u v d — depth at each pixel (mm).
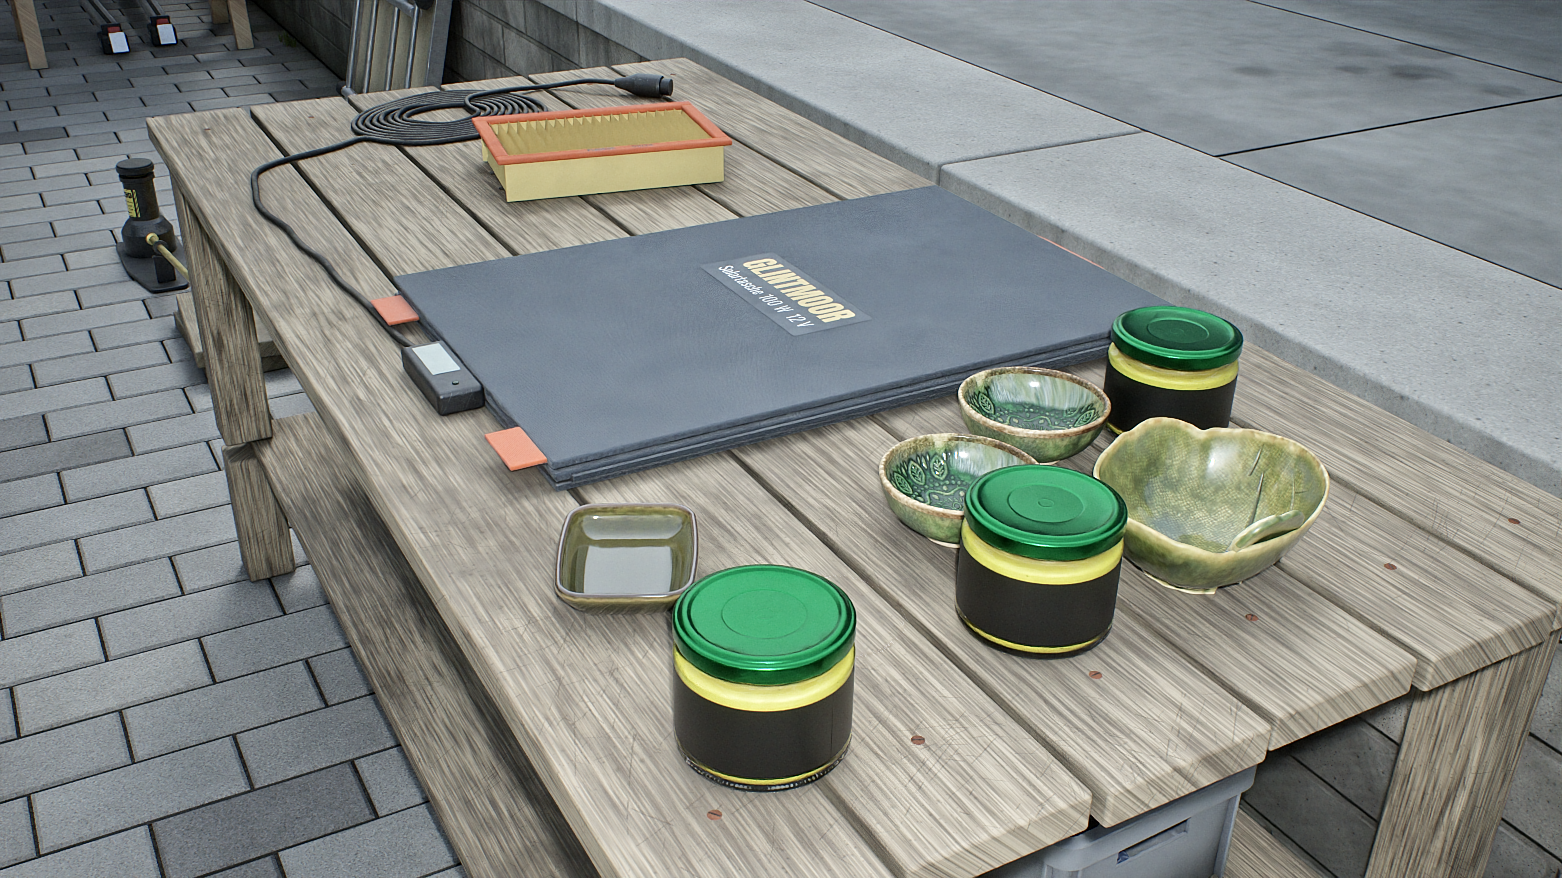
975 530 766
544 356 1060
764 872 643
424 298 1149
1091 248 1374
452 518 899
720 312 1136
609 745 716
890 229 1308
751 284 1187
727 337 1095
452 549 868
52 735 1571
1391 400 1109
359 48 3381
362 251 1291
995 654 787
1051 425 994
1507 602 841
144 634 1734
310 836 1448
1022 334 1111
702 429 969
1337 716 774
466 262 1273
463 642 811
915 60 1958
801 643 664
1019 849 682
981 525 760
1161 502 894
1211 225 1408
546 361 1052
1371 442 1010
